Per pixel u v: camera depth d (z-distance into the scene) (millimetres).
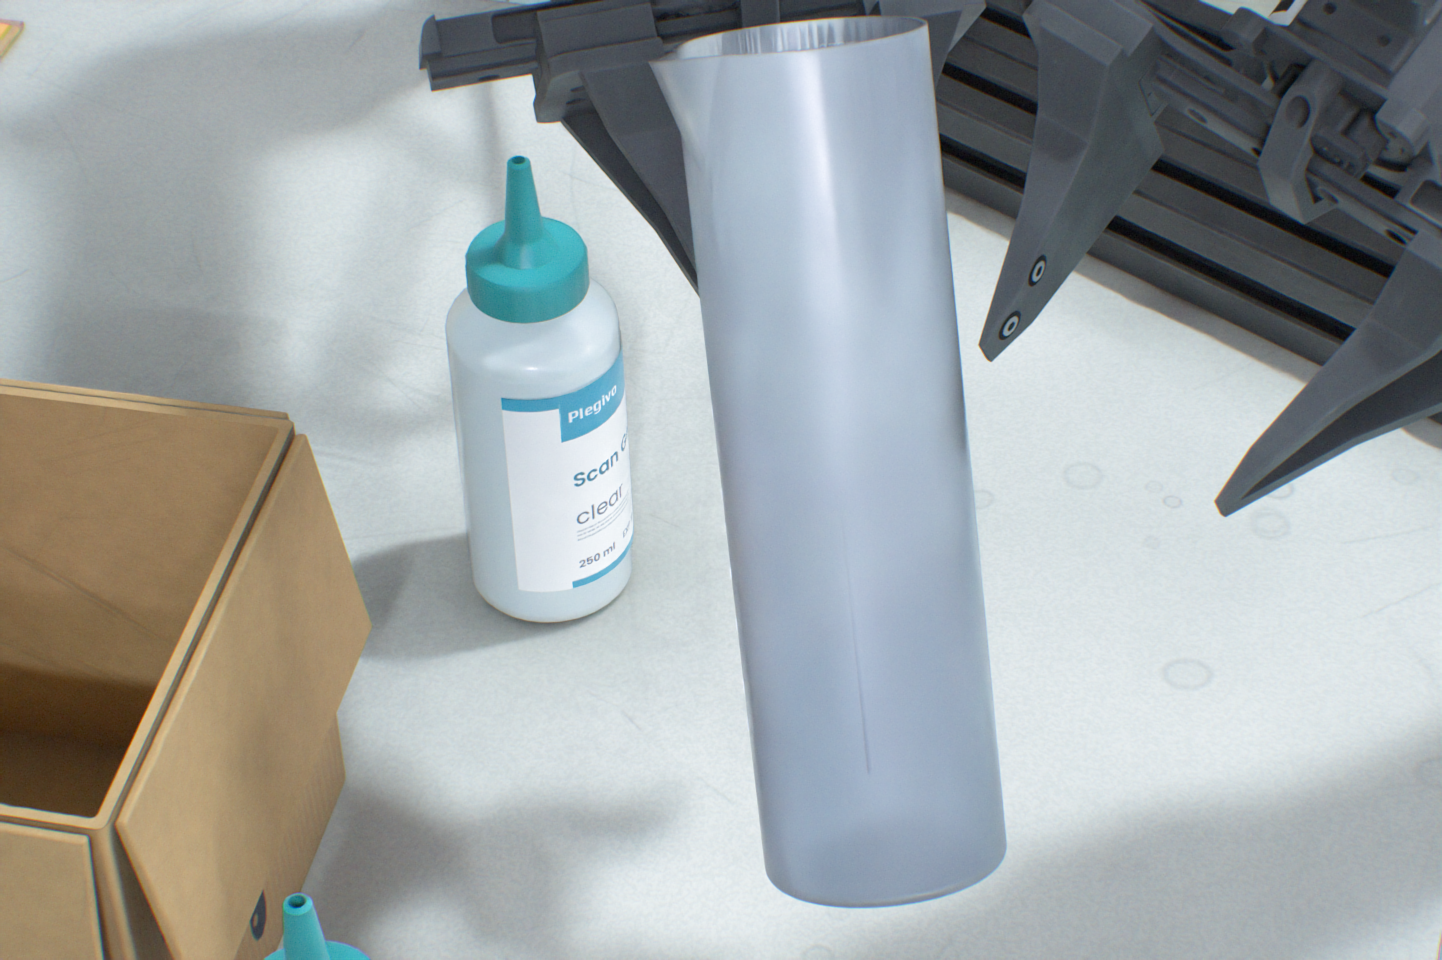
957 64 1309
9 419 1010
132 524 1028
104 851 876
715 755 1092
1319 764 1081
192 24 1418
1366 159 816
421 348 1251
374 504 1188
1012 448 1200
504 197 1319
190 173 1338
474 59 889
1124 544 1161
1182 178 1258
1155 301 1259
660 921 1040
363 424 1220
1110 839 1060
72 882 876
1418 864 1047
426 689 1119
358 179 1331
